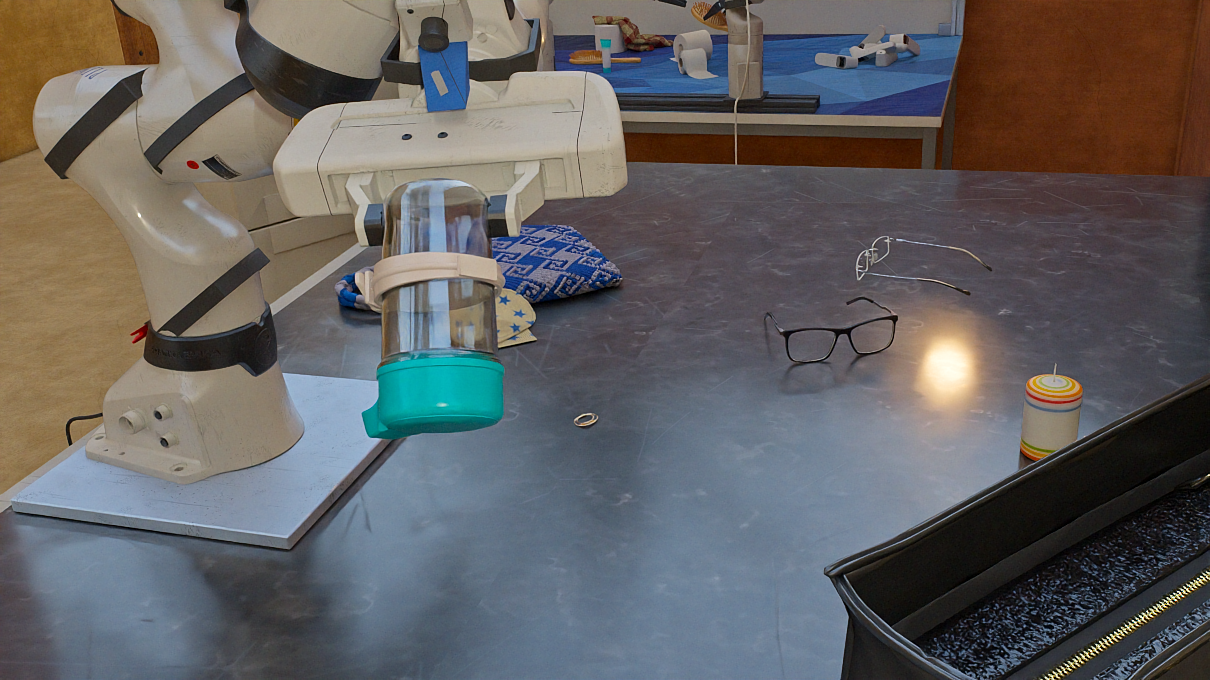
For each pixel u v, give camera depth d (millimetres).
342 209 680
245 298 1145
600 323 1497
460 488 1146
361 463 1180
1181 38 3862
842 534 1030
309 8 764
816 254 1670
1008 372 1297
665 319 1489
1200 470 709
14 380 3665
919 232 1728
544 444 1216
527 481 1150
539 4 798
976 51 4073
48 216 5292
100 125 1053
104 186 1079
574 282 1572
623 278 1637
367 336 1503
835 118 3065
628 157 4626
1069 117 4067
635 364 1373
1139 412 656
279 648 936
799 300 1520
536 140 656
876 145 4310
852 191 1936
